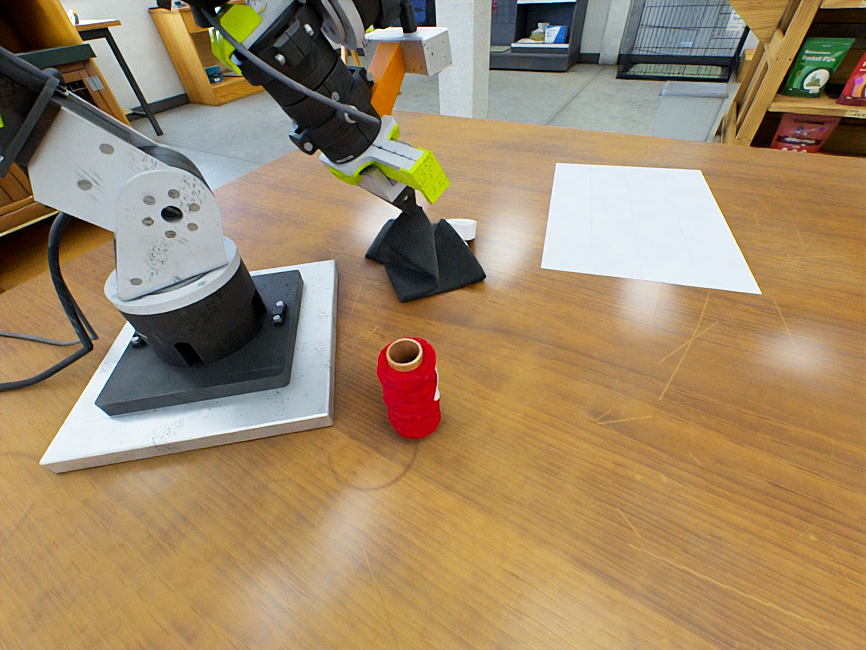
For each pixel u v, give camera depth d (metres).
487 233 0.483
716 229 0.455
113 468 0.280
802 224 0.451
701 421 0.277
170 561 0.233
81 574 0.231
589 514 0.237
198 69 3.702
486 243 0.466
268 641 0.202
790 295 0.366
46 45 1.590
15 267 1.618
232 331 0.303
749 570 0.211
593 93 3.358
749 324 0.342
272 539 0.238
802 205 0.482
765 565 0.212
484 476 0.258
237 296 0.299
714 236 0.445
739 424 0.273
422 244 0.396
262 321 0.340
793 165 0.564
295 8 0.231
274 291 0.370
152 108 3.809
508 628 0.199
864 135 1.755
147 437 0.277
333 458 0.275
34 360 0.369
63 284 0.318
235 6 0.217
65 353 0.373
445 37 0.278
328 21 0.254
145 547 0.240
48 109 0.190
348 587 0.217
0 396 0.338
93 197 0.221
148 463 0.282
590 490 0.247
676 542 0.223
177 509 0.256
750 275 0.390
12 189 1.390
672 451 0.262
